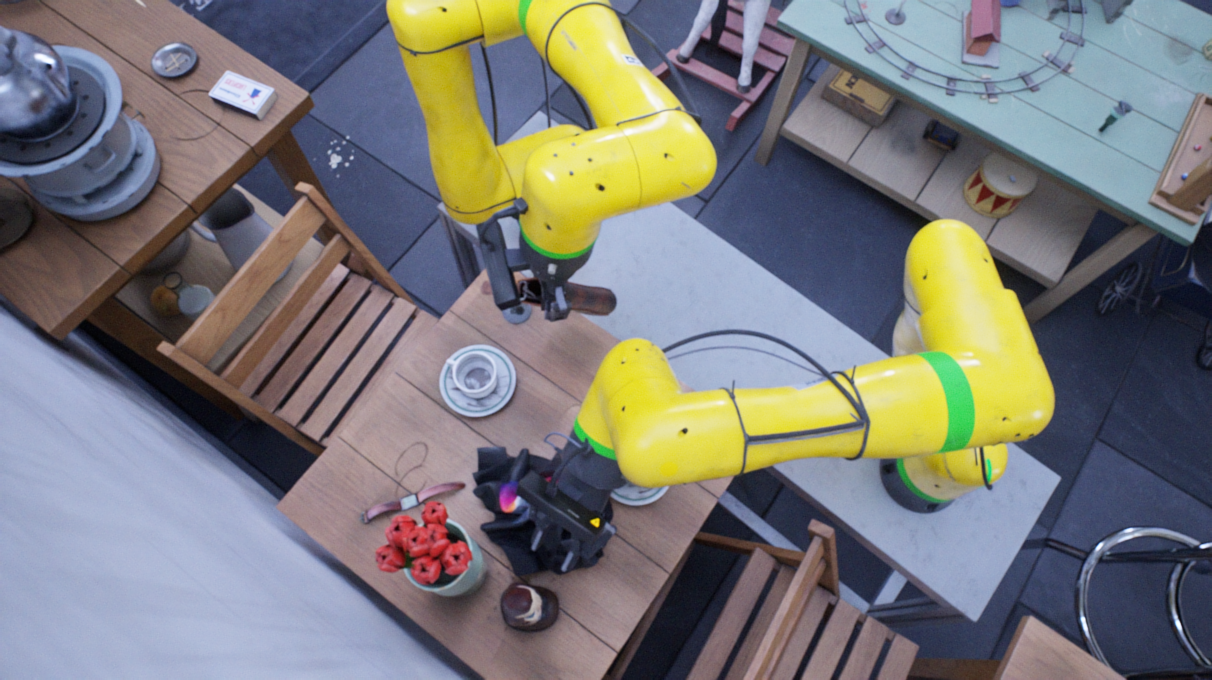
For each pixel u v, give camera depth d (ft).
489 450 4.532
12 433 2.291
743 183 8.234
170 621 1.790
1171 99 6.232
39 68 3.803
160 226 4.753
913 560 4.690
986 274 3.156
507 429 4.648
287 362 5.714
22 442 2.280
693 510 4.489
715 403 2.867
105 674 1.325
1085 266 6.694
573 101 8.597
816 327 5.270
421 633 4.735
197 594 2.138
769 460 2.897
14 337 3.967
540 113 5.903
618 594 4.301
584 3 3.367
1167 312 7.766
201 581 2.286
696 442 2.796
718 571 6.697
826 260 7.902
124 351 7.344
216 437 7.022
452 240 5.971
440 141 4.274
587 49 3.279
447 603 4.262
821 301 7.722
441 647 4.804
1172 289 6.790
